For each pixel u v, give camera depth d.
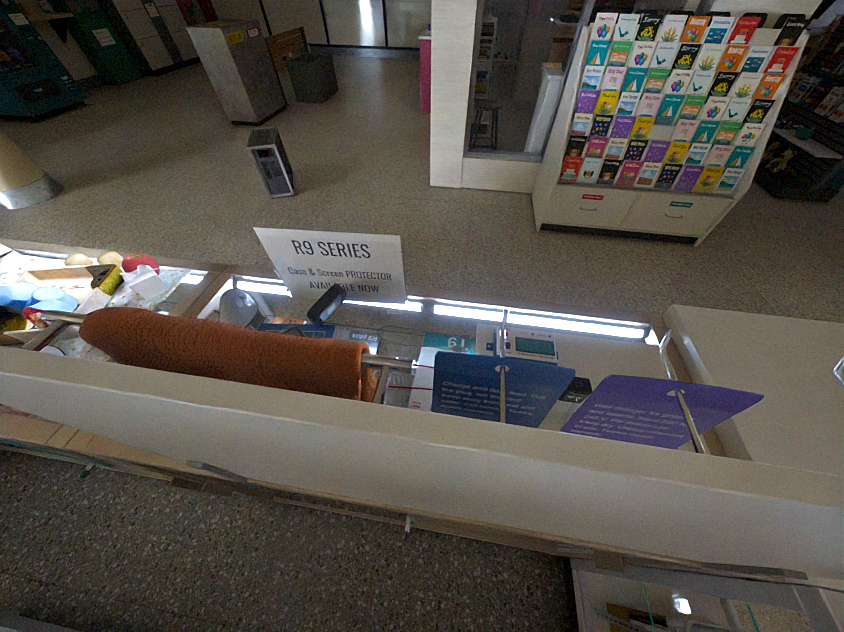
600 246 2.409
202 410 0.153
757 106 1.909
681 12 1.800
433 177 2.968
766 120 1.946
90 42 4.906
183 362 0.248
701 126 1.980
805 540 0.180
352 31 6.934
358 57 7.147
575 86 1.978
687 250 2.386
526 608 1.048
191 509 1.227
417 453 0.156
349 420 0.143
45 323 0.603
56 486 1.276
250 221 2.592
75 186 2.960
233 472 0.433
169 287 0.746
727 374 0.561
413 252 2.335
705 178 2.088
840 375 0.184
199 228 2.516
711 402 0.181
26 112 3.987
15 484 1.279
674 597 0.905
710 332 0.625
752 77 1.852
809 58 2.912
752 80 1.860
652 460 0.133
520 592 1.074
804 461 0.463
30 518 1.202
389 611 1.040
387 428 0.141
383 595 1.066
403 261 2.263
